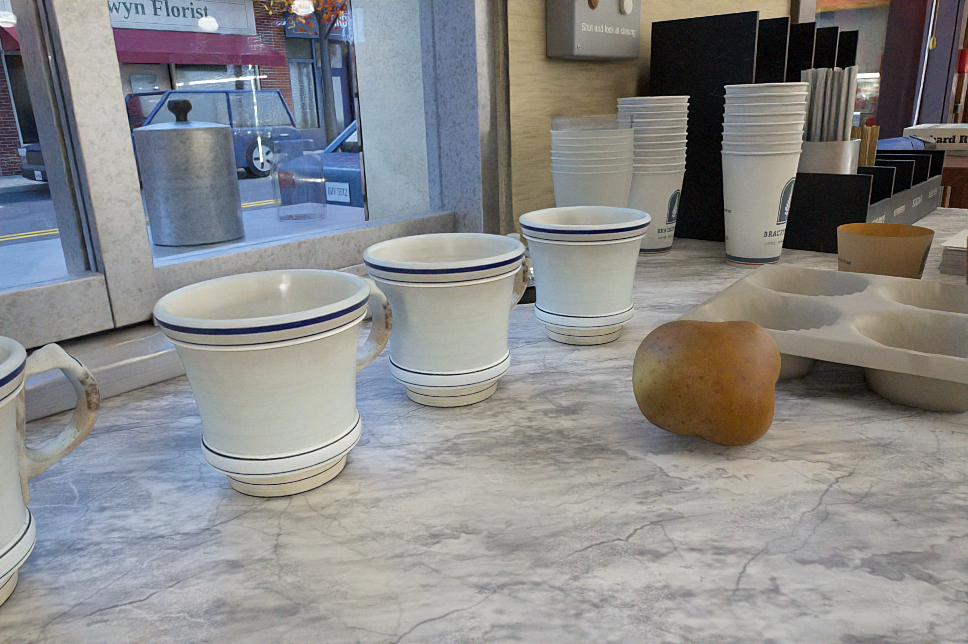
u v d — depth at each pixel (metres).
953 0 2.690
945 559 0.308
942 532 0.327
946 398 0.439
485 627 0.277
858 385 0.494
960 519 0.336
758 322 0.567
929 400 0.444
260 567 0.318
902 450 0.403
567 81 0.933
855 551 0.316
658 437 0.428
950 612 0.277
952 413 0.447
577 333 0.589
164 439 0.447
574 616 0.281
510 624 0.278
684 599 0.289
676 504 0.357
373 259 0.449
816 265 0.845
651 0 1.055
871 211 0.882
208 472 0.404
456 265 0.429
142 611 0.292
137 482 0.395
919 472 0.379
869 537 0.325
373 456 0.416
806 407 0.462
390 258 0.504
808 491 0.364
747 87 0.776
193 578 0.312
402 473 0.396
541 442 0.427
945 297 0.581
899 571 0.301
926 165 1.103
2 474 0.285
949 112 2.808
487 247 0.517
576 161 0.782
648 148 0.870
